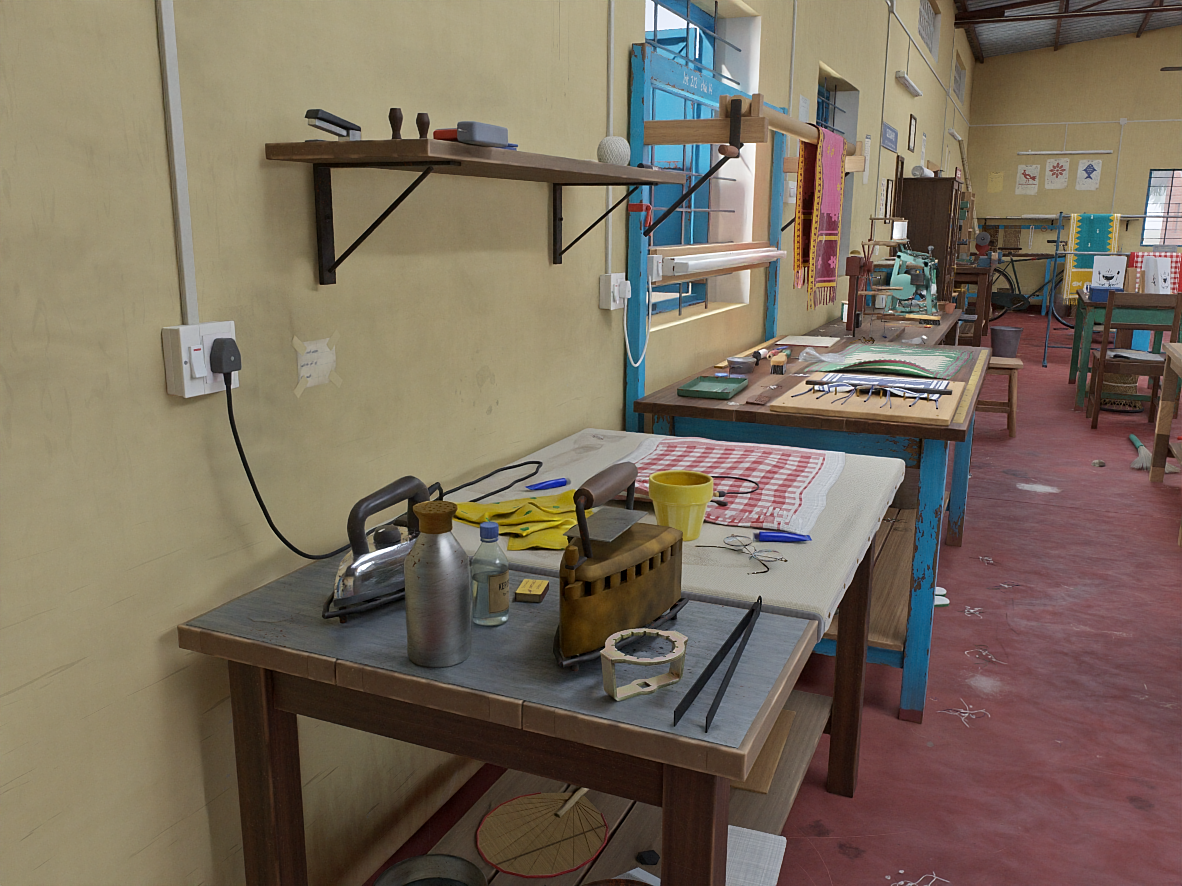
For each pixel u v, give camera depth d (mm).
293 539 1510
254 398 1402
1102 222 8668
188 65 1237
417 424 1794
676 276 2915
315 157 1324
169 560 1288
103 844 1234
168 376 1249
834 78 5209
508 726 1144
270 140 1382
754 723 1023
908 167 8156
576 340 2399
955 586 3526
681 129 2494
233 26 1299
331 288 1534
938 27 9375
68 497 1139
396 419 1731
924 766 2360
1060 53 13649
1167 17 12421
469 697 1089
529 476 1934
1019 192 14204
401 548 1316
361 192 1579
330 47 1478
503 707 1073
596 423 2566
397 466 1748
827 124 5285
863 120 5899
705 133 2472
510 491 1840
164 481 1267
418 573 1117
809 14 4334
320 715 1262
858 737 2211
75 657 1169
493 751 1161
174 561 1296
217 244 1310
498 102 1947
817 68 4590
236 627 1248
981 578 3607
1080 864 2004
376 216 1621
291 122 1417
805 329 4925
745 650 1194
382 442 1699
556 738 1120
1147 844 2070
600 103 2393
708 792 1037
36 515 1104
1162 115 13318
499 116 1956
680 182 2148
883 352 3675
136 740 1266
